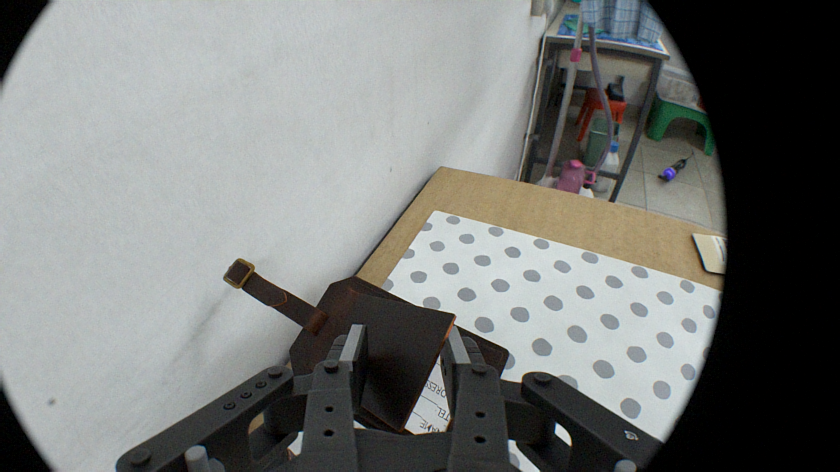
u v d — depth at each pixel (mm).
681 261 347
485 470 56
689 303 303
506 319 336
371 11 312
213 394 278
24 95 121
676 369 259
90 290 171
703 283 317
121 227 178
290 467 70
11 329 138
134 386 209
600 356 288
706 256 334
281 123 259
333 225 365
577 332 310
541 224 432
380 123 389
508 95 1023
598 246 388
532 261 386
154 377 222
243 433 89
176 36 172
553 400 85
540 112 1574
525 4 930
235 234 251
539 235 418
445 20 464
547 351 303
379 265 420
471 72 632
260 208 266
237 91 217
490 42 695
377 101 369
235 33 202
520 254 398
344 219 381
